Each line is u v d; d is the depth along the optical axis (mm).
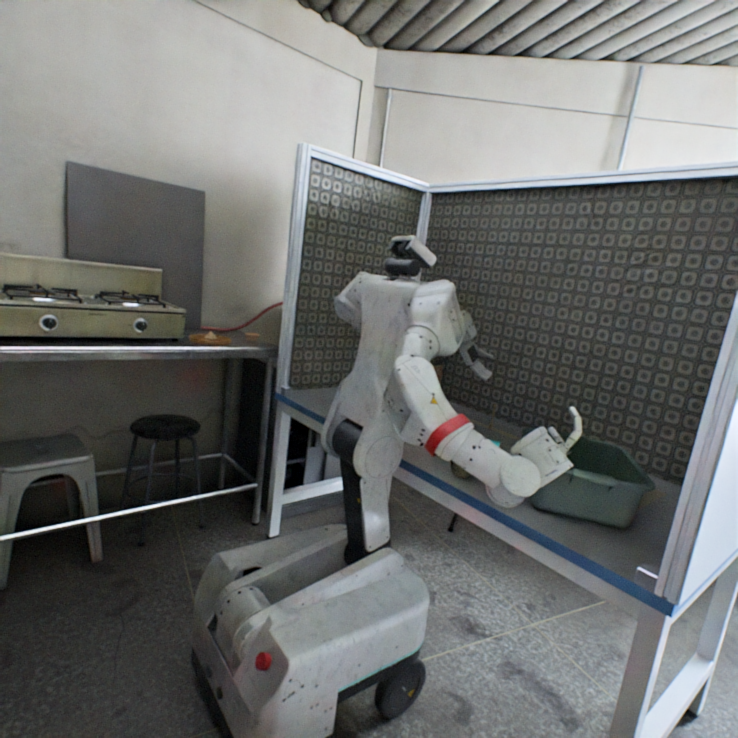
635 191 1752
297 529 2421
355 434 1386
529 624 1961
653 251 1713
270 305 2695
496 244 2195
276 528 2300
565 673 1735
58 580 1863
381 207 2326
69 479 2155
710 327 1594
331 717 1263
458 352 2378
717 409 934
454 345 1147
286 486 2689
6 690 1407
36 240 1958
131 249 2162
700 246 1609
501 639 1856
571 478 1265
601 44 2592
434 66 2743
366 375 1378
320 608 1337
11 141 1843
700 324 1615
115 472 2318
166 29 2079
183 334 2045
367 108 2789
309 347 2246
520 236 2102
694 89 2705
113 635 1639
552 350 2007
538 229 2038
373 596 1415
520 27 2466
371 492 1446
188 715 1396
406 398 946
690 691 1439
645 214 1729
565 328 1962
